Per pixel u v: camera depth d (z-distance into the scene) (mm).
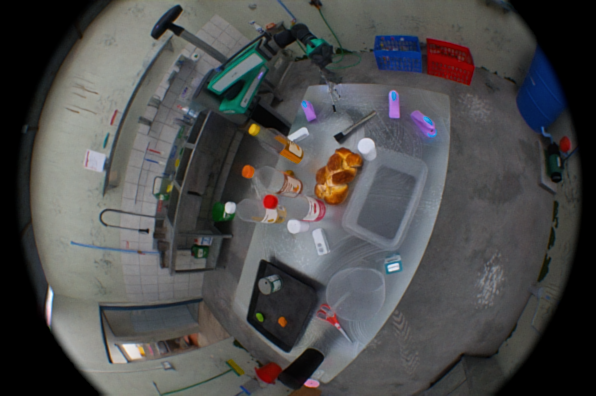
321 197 598
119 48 496
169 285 1867
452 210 873
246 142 2312
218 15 1194
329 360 441
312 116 684
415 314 836
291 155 596
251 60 562
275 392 975
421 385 444
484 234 667
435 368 481
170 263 1391
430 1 373
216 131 1535
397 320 900
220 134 1585
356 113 602
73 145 477
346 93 643
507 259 460
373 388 696
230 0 938
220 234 1926
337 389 868
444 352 523
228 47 1606
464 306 606
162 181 1594
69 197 513
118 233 1167
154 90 1153
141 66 871
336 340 459
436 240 908
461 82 826
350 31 1249
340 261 536
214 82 676
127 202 1251
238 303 766
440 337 623
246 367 1296
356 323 445
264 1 994
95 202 865
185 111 1508
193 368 908
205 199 2201
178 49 1119
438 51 891
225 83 695
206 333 2255
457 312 626
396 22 851
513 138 503
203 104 872
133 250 1358
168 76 1208
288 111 1962
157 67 1041
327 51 427
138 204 1383
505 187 580
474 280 628
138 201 1378
